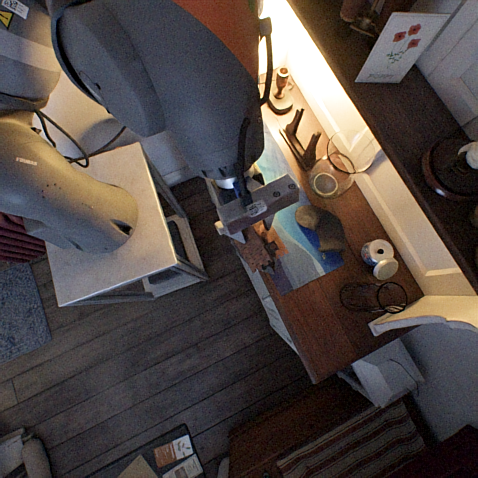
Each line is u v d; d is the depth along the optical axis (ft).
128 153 3.006
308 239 2.587
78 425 5.037
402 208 2.308
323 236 2.589
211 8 0.609
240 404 5.189
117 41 0.591
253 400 5.210
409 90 1.575
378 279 2.518
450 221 1.393
